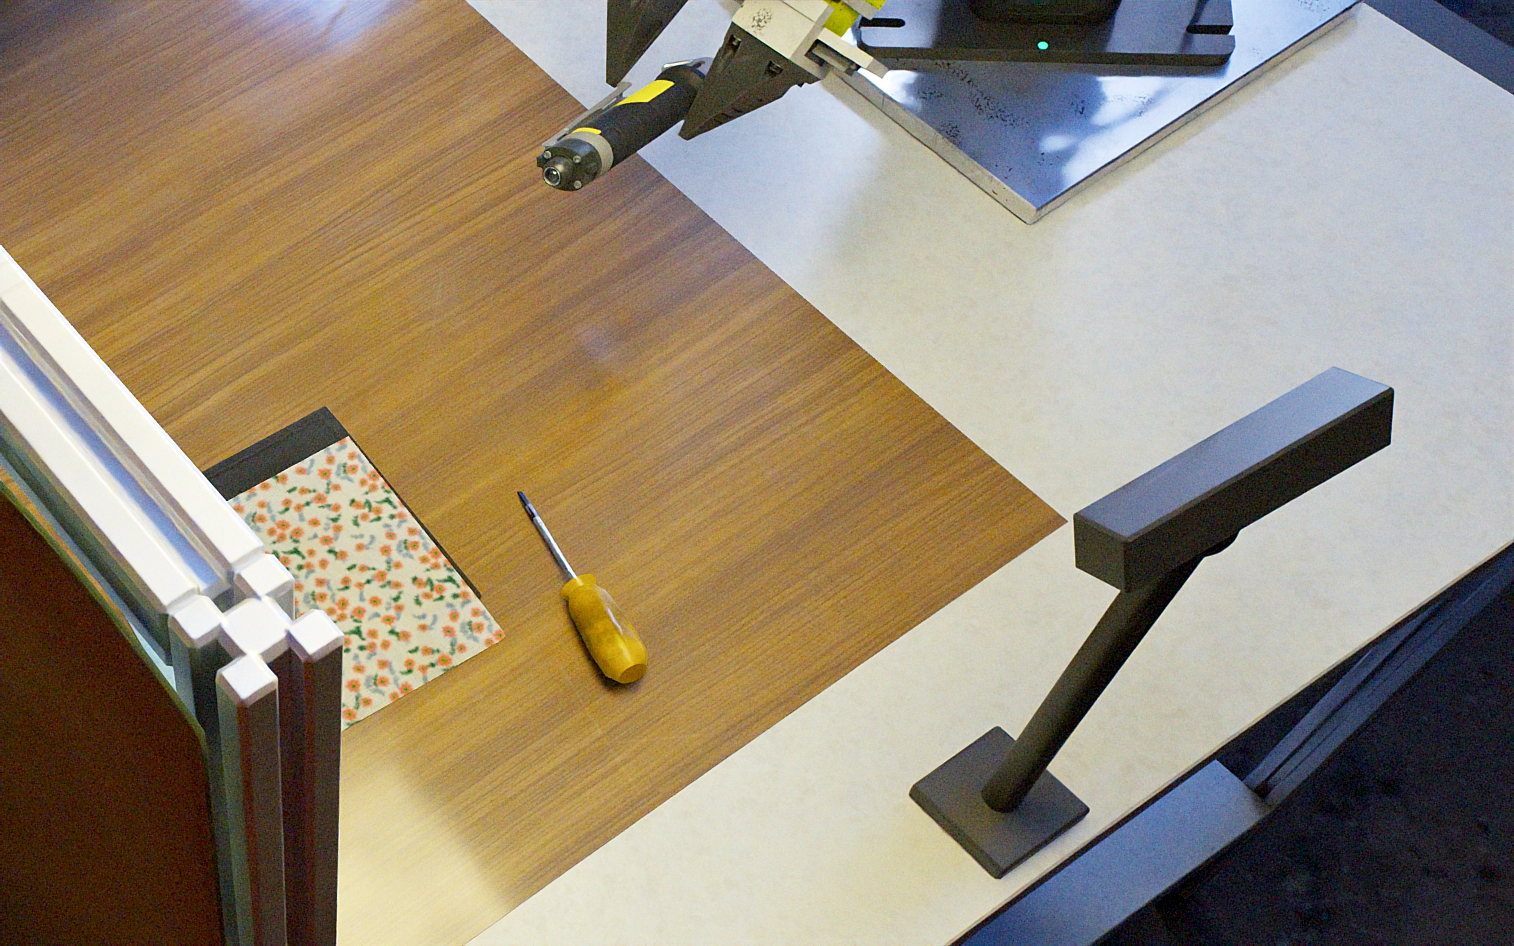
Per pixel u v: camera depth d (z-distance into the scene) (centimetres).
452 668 115.5
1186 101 130.6
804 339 125.3
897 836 109.4
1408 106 131.1
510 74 137.2
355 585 118.0
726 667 114.6
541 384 124.8
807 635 115.4
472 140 134.6
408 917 108.4
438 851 110.1
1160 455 120.0
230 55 139.5
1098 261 126.9
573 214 131.1
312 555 119.2
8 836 56.4
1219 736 111.3
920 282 127.0
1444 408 120.4
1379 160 129.3
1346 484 118.4
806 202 130.5
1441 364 121.9
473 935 107.7
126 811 39.7
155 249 131.6
